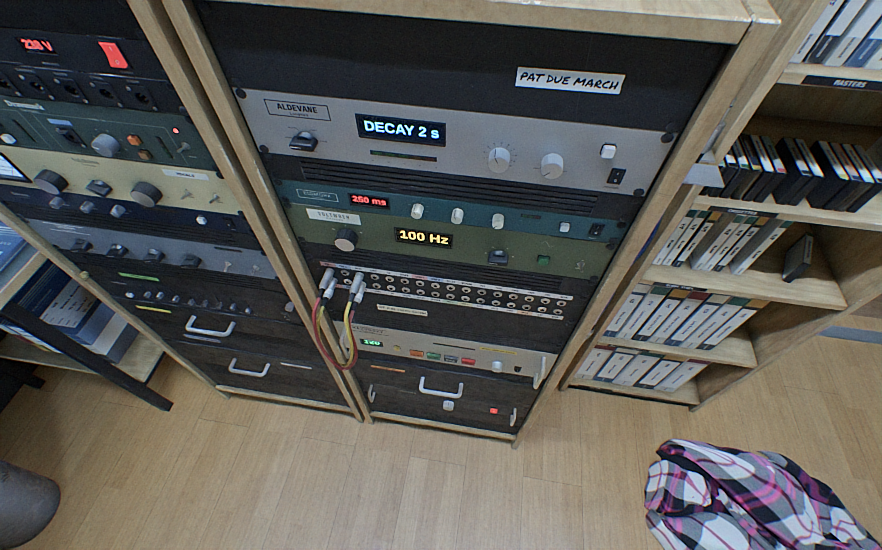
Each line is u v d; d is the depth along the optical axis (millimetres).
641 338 1223
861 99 874
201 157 561
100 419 1495
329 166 536
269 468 1405
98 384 1571
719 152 676
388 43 396
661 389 1478
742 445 1464
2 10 434
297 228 653
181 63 442
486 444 1457
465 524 1315
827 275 980
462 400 1168
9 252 935
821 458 1441
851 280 932
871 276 886
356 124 477
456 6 351
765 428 1499
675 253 955
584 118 426
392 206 577
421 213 560
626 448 1454
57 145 588
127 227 731
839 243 977
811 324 1026
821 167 748
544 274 645
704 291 967
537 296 696
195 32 407
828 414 1531
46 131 569
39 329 1020
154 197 624
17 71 495
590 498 1361
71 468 1399
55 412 1508
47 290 1320
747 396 1568
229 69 447
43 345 1367
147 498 1349
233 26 408
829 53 567
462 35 380
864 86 565
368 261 694
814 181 717
